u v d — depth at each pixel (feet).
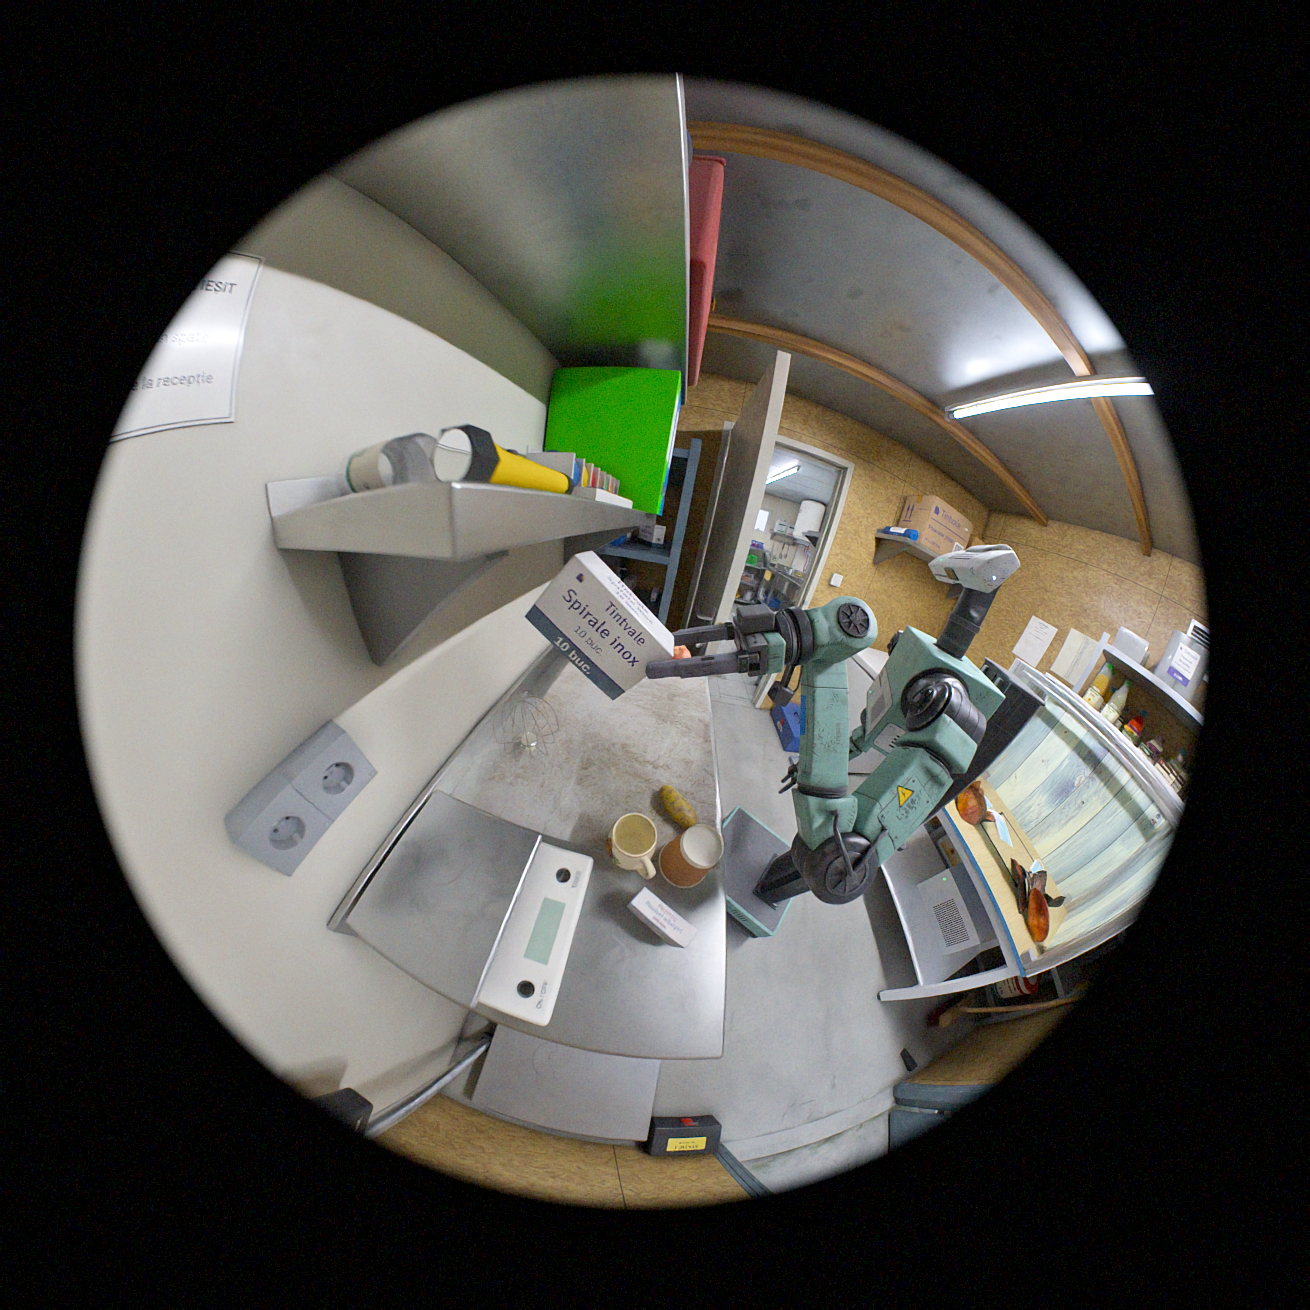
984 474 2.018
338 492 0.437
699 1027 0.389
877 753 4.228
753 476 2.114
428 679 1.056
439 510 0.218
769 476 9.504
